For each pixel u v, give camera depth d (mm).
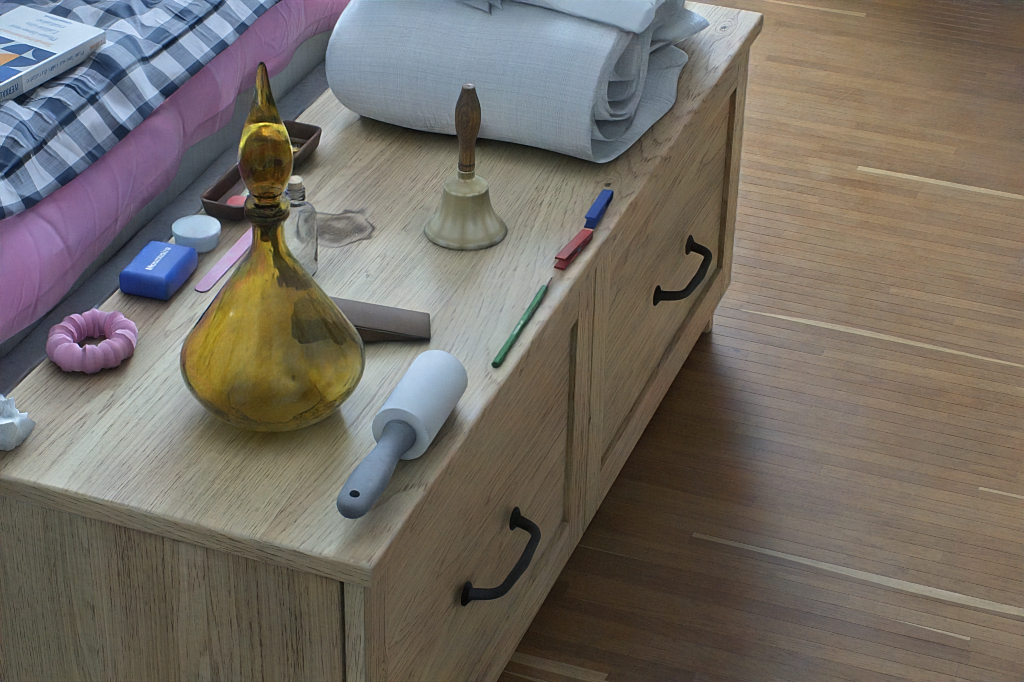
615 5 2440
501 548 2242
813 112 3593
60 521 1937
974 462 2773
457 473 2032
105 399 2027
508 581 2139
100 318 2103
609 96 2472
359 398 2037
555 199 2367
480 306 2179
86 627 1989
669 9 2646
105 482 1919
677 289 2738
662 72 2628
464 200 2262
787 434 2815
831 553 2609
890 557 2605
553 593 2535
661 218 2591
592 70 2386
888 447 2796
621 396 2581
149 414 2008
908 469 2757
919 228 3276
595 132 2406
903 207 3329
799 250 3213
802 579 2566
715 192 2828
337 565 1839
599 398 2456
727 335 3012
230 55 2478
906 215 3308
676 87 2599
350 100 2472
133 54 2337
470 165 2260
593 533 2632
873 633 2487
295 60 2722
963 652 2463
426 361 1996
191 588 1921
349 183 2387
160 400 2027
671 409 2857
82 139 2224
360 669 1900
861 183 3391
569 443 2392
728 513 2671
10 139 2163
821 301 3093
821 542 2627
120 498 1900
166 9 2444
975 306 3091
